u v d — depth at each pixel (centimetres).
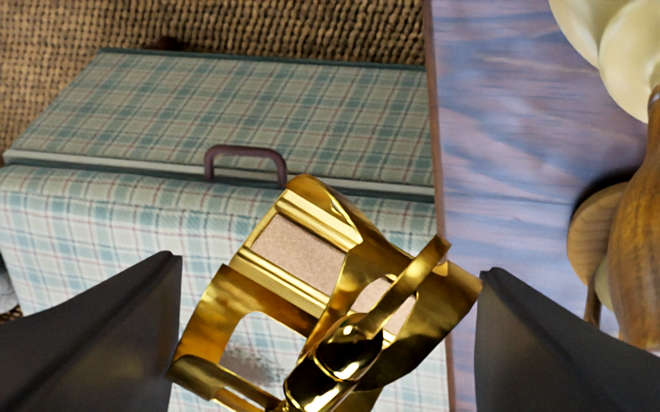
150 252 106.8
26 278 115.5
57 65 151.9
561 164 35.4
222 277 12.0
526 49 33.3
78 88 126.8
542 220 36.9
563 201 36.2
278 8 136.0
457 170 36.7
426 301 10.2
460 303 10.5
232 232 103.1
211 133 115.4
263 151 104.1
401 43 133.9
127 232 106.5
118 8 143.0
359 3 132.2
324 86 121.9
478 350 11.6
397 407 110.2
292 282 12.2
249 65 127.8
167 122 118.2
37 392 6.9
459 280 10.8
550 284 38.5
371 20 133.2
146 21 143.0
